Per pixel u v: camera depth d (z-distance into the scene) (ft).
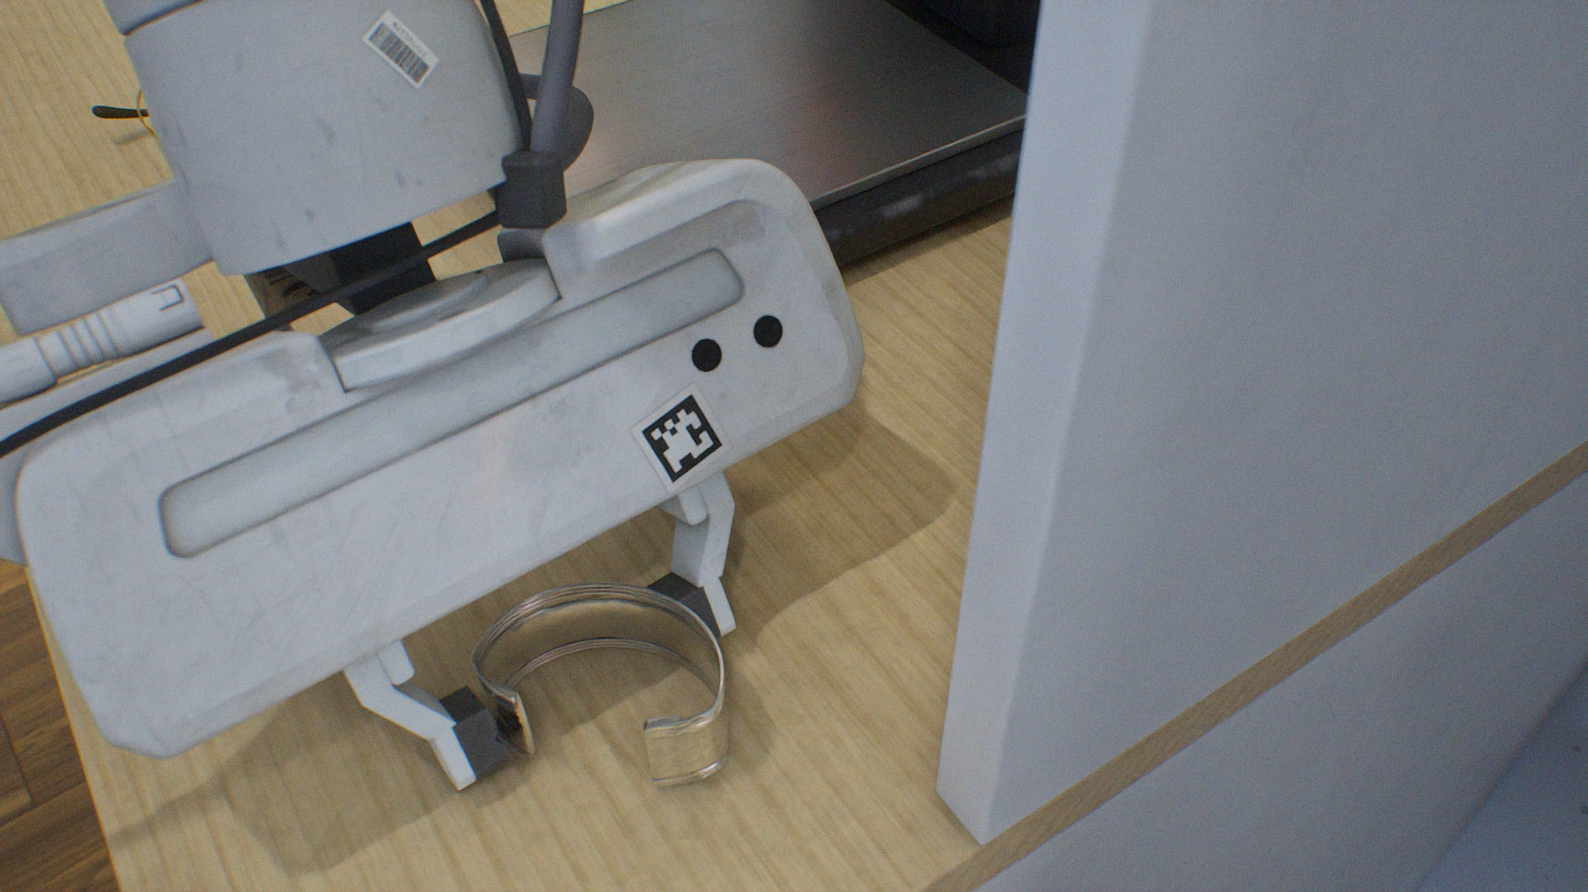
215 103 0.814
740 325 1.055
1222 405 0.778
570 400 0.992
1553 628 1.888
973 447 1.342
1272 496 0.916
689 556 1.127
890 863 1.019
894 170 1.539
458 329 0.895
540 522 0.995
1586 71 0.784
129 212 0.905
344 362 0.897
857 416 1.377
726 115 1.620
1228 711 1.184
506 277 0.988
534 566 1.004
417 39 0.840
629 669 1.151
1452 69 0.686
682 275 1.031
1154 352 0.689
